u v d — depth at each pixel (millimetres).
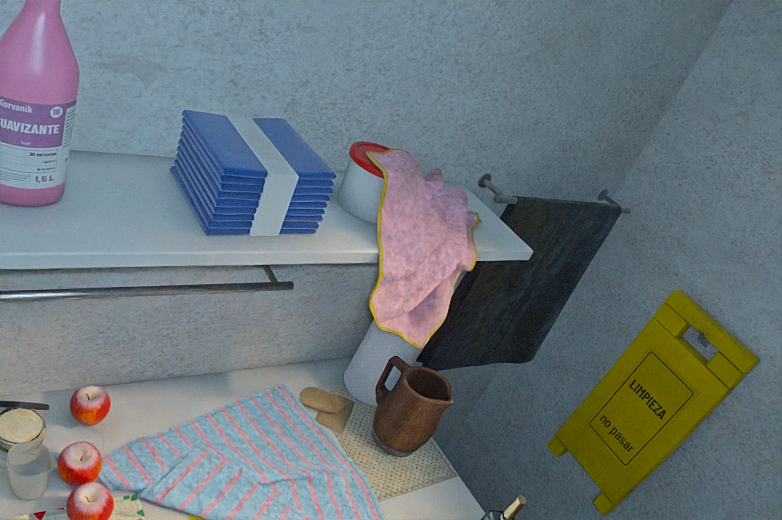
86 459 878
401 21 912
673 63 1348
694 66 1397
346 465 1153
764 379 1279
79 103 740
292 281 1173
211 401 1158
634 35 1211
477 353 1565
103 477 923
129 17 703
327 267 1198
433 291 969
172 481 952
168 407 1103
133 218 701
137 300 1003
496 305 1464
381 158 905
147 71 761
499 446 1944
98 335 1006
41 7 532
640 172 1532
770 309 1270
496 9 988
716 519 1361
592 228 1463
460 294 1401
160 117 814
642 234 1533
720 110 1351
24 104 563
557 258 1470
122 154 811
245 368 1273
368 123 1014
